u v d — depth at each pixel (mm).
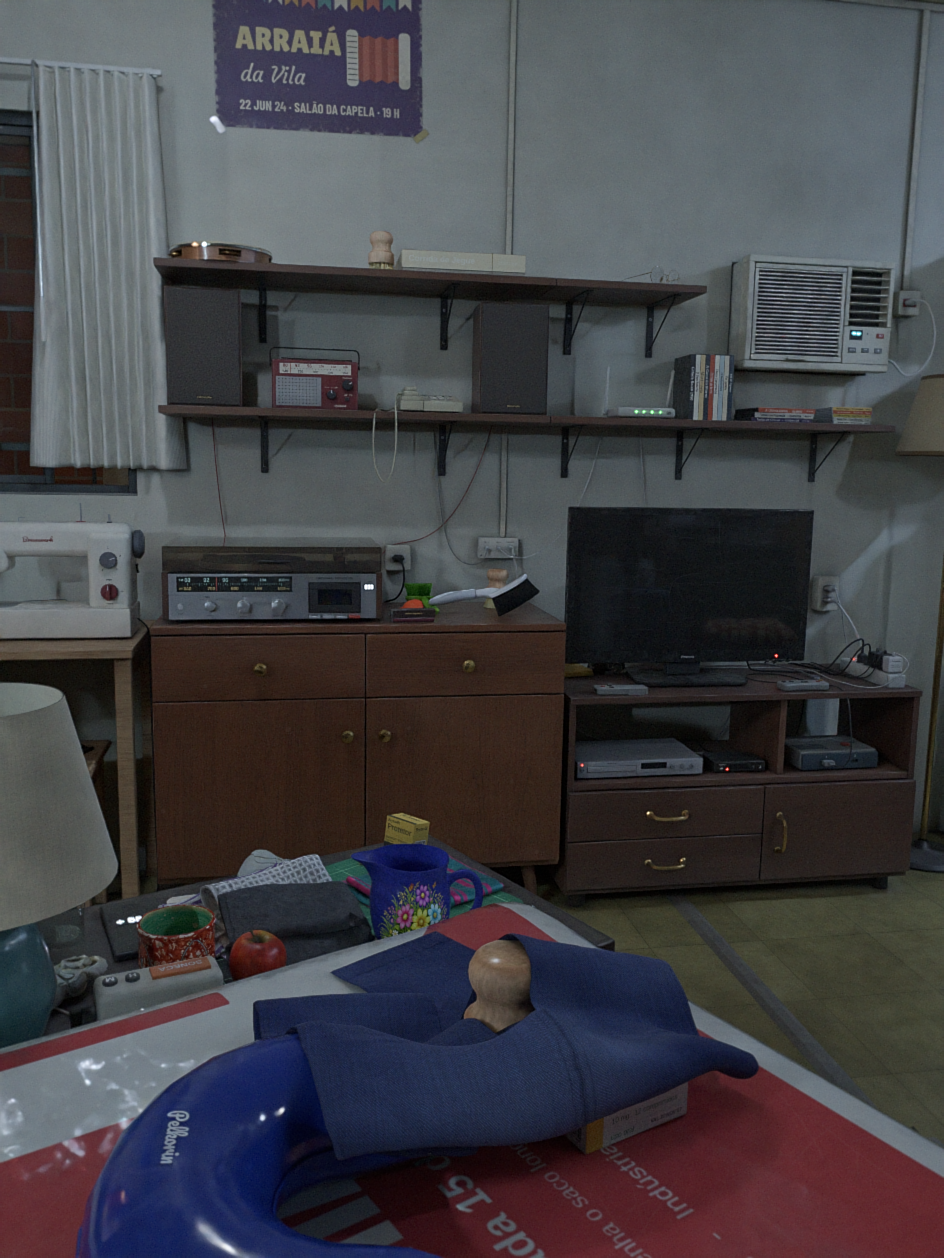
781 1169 737
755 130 3053
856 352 3078
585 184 2990
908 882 3072
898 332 3225
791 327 3034
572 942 1061
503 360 2811
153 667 2514
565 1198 703
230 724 2568
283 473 2961
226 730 2568
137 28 2726
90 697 2959
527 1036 728
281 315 2896
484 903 1424
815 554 3286
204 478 2925
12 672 2911
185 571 2575
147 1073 817
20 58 2625
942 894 2989
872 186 3141
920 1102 1996
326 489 2989
